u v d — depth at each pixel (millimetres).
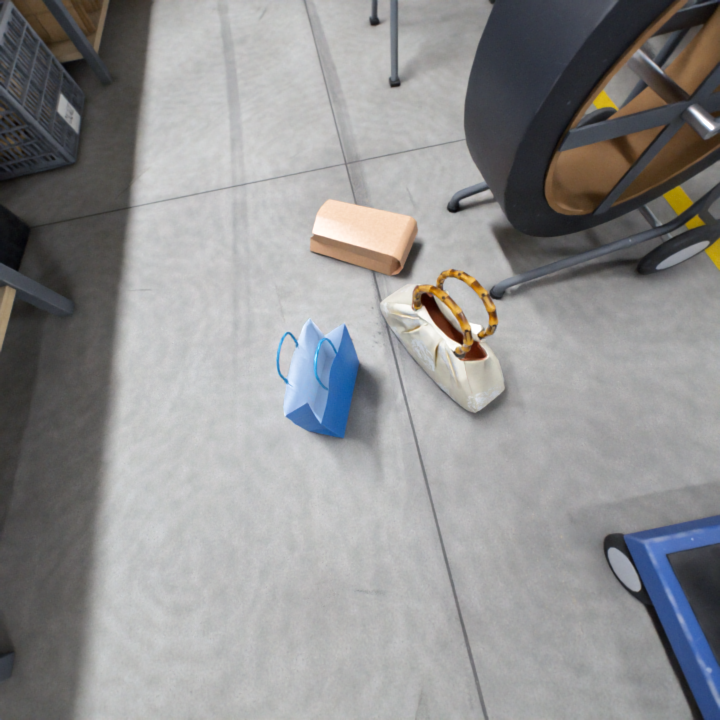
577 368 689
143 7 1425
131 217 951
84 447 702
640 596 490
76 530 640
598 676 505
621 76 1027
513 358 707
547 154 475
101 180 1021
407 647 536
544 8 377
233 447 679
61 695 545
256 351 758
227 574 593
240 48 1246
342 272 824
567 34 356
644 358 686
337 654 539
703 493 587
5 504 669
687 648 396
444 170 930
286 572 588
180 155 1038
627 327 715
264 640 553
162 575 600
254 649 549
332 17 1282
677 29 544
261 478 652
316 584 578
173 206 955
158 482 663
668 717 483
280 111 1085
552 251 802
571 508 593
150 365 765
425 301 679
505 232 834
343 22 1262
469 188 823
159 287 848
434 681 517
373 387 705
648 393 659
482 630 537
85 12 1152
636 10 327
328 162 977
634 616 529
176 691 536
